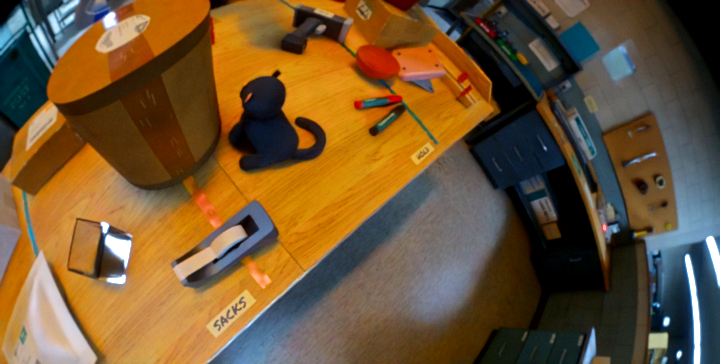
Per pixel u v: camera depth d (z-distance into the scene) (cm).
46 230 19.7
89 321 22.9
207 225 33.4
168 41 11.7
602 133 105.2
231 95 37.0
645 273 92.8
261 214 30.6
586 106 104.3
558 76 108.6
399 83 52.8
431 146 52.1
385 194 45.2
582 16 47.8
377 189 44.7
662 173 61.7
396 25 44.1
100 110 11.2
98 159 26.0
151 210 30.0
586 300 148.0
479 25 102.8
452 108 59.1
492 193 191.4
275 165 38.5
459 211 169.8
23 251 15.8
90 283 24.0
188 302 30.7
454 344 151.6
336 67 46.6
